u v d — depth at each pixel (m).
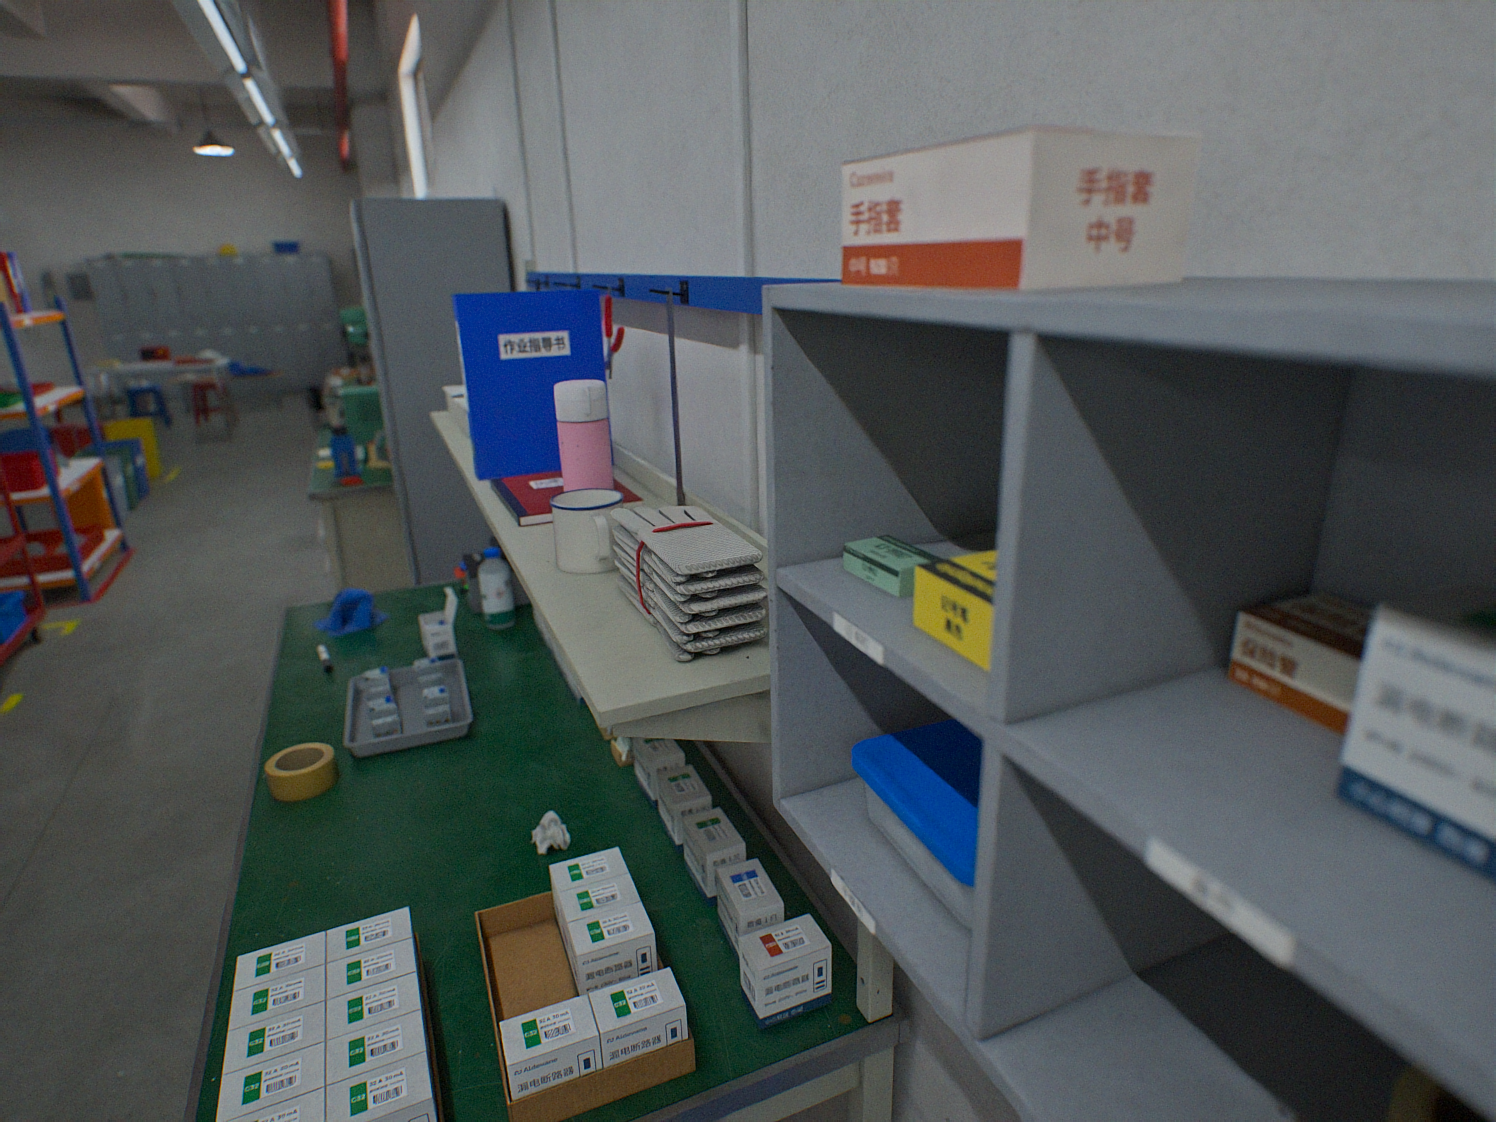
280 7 6.719
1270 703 0.443
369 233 2.569
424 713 1.631
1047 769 0.401
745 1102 0.945
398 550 3.856
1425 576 0.439
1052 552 0.408
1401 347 0.236
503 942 1.139
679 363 1.458
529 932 1.155
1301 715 0.429
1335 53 0.449
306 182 11.704
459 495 2.887
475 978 1.087
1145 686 0.463
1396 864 0.326
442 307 2.704
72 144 10.649
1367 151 0.442
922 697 0.750
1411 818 0.338
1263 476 0.451
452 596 1.952
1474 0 0.392
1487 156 0.397
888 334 0.635
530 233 2.407
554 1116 0.900
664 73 1.318
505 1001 1.048
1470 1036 0.255
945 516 0.703
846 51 0.860
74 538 4.527
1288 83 0.473
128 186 10.976
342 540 3.752
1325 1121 0.444
